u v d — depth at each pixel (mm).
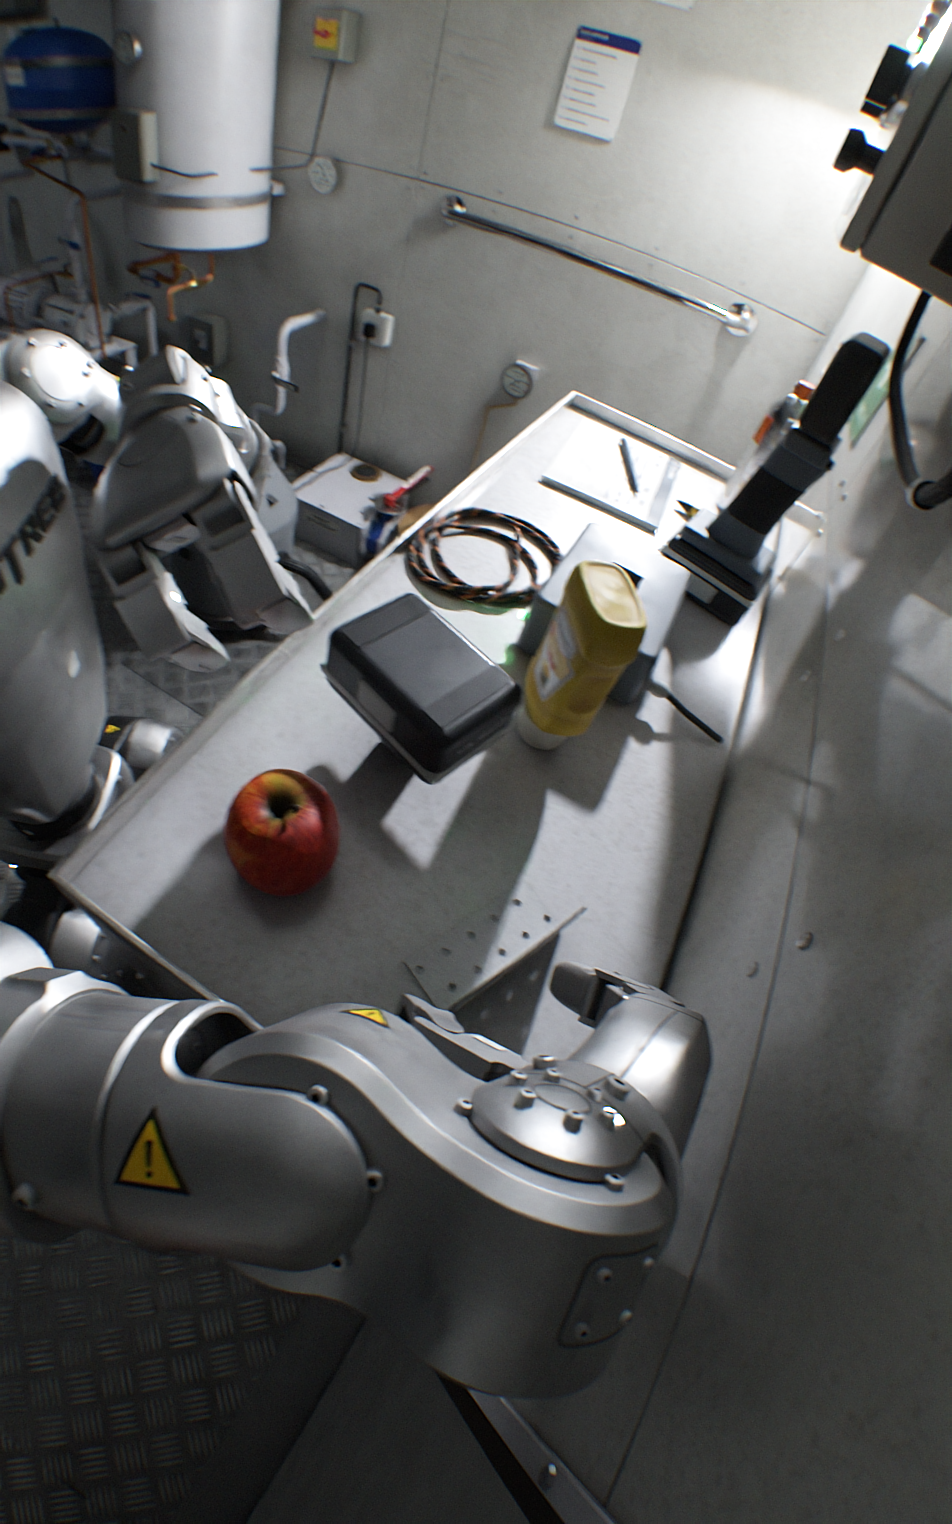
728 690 560
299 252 1644
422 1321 91
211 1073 115
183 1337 805
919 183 291
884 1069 167
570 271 1368
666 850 443
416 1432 449
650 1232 94
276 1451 727
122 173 1203
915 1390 92
